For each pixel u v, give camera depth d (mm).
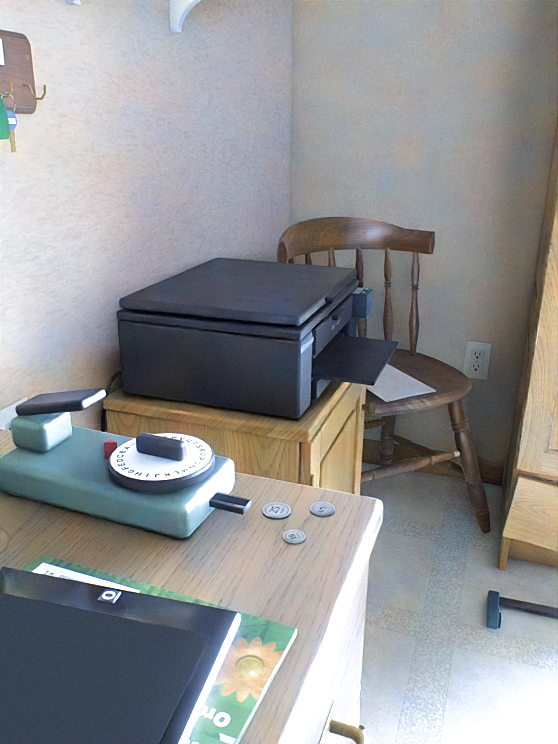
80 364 1111
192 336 1057
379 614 1535
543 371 1475
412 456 2157
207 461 532
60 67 973
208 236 1516
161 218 1305
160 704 348
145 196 1239
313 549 502
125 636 394
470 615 1535
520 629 1494
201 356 1064
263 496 572
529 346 1650
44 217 980
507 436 2041
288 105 1910
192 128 1380
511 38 1696
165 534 509
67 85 992
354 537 517
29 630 397
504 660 1407
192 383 1086
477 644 1449
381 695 1317
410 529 1859
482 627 1499
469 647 1441
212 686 373
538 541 1611
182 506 497
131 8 1122
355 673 571
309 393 1082
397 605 1564
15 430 569
